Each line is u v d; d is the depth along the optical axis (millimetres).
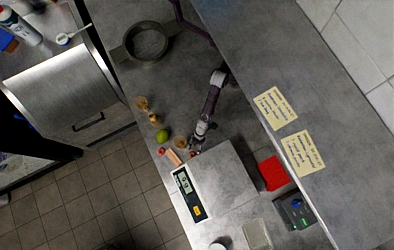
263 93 689
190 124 1233
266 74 704
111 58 1289
